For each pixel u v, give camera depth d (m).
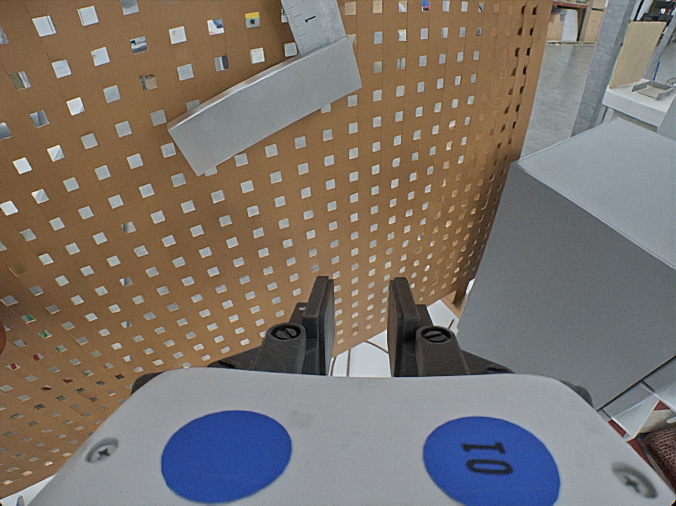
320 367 0.109
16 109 0.154
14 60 0.142
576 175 0.349
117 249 0.239
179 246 0.268
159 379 0.063
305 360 0.098
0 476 0.297
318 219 0.331
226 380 0.064
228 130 0.202
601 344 0.312
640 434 0.419
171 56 0.190
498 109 0.379
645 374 0.269
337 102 0.270
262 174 0.273
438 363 0.081
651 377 0.265
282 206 0.301
